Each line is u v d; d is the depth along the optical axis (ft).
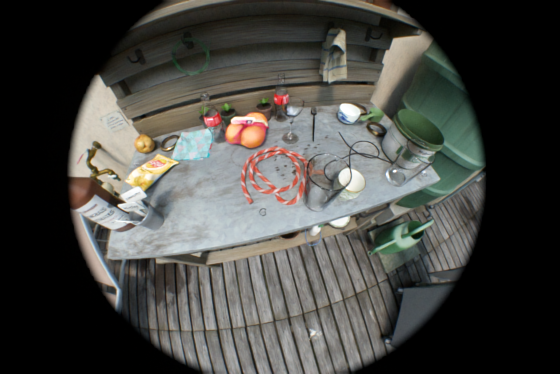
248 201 1.257
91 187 0.707
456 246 3.212
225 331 2.558
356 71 1.722
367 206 1.240
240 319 2.730
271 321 2.721
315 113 1.975
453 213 3.845
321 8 1.236
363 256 3.442
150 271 3.174
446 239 3.409
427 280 2.859
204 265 2.639
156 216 1.082
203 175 1.444
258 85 1.665
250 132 1.462
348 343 2.328
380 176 1.410
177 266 3.322
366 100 2.153
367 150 1.610
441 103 1.294
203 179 1.418
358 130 1.802
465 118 1.090
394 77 2.133
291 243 2.906
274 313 2.821
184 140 1.705
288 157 1.555
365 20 1.359
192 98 1.575
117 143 1.908
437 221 3.759
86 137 1.569
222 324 2.640
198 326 2.565
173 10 0.640
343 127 1.831
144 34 1.016
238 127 1.538
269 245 2.891
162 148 1.615
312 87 1.832
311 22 1.185
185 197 1.310
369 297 2.895
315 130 1.792
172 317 2.605
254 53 1.568
